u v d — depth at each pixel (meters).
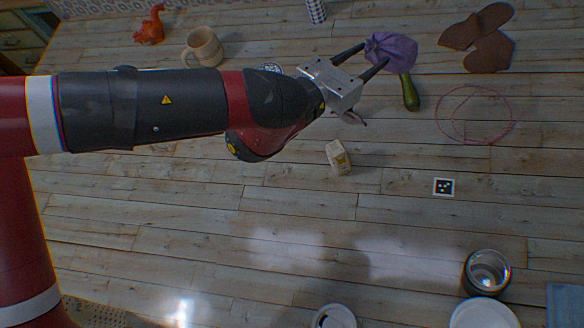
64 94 0.449
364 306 0.893
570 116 0.962
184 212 1.112
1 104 0.428
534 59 1.050
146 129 0.490
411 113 1.071
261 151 0.670
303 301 0.930
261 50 1.303
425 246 0.916
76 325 0.669
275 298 0.949
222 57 1.309
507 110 1.008
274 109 0.556
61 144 0.468
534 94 1.008
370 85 1.141
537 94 1.006
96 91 0.462
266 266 0.988
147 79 0.490
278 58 1.271
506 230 0.888
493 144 0.979
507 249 0.871
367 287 0.909
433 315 0.851
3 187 0.591
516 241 0.873
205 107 0.510
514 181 0.929
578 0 1.094
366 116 1.101
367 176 1.024
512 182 0.929
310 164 1.080
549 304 0.796
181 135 0.518
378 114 1.094
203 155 1.180
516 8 1.132
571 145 0.932
